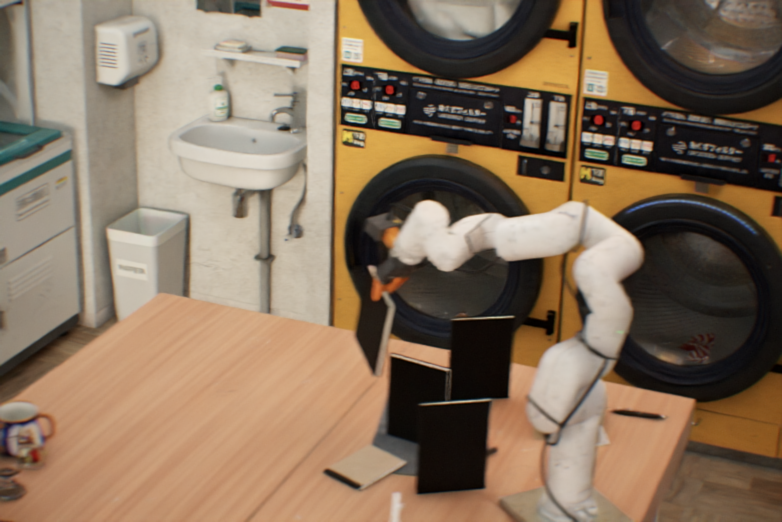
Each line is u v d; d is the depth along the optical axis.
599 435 3.363
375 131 4.880
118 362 3.633
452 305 5.430
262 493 3.088
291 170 5.166
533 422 2.874
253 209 5.581
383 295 3.162
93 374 3.567
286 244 5.581
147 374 3.578
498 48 4.550
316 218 5.080
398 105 4.803
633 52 4.391
